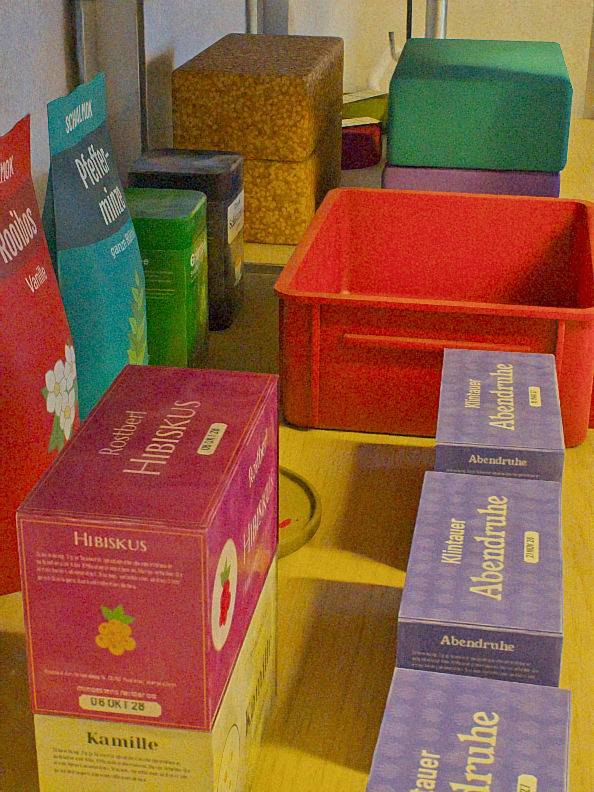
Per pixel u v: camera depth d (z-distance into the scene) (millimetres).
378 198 1036
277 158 1184
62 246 731
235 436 479
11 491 649
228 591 459
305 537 713
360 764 552
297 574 689
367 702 590
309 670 612
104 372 767
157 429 484
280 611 657
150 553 424
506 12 2786
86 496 436
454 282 1052
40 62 1014
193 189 970
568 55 2798
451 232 1037
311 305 817
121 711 449
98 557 427
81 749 459
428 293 1059
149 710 447
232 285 1013
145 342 818
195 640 434
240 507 470
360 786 539
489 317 801
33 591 436
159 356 894
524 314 790
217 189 970
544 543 565
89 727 455
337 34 2558
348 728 573
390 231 1045
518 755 438
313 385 832
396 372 824
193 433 481
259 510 509
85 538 425
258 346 983
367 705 588
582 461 812
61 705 452
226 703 474
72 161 731
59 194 721
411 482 785
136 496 436
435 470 662
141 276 796
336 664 616
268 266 1164
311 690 598
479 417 683
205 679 439
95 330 755
